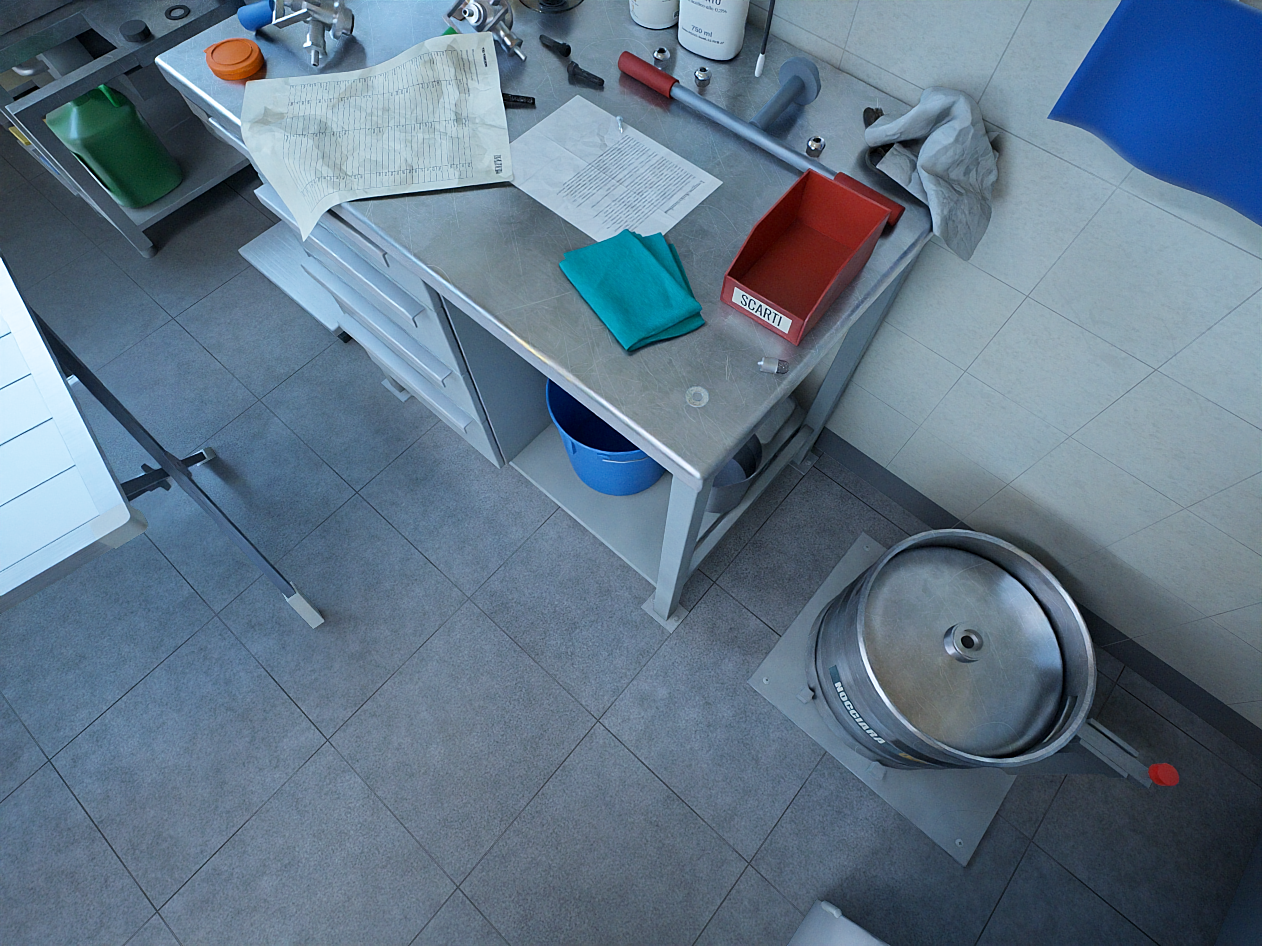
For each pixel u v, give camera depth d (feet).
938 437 4.373
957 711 3.588
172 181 6.121
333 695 4.599
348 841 4.224
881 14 2.775
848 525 5.166
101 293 6.072
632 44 3.092
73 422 2.887
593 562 5.022
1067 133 2.619
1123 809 4.338
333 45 3.072
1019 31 2.488
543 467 4.703
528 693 4.616
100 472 2.786
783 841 4.244
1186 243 2.608
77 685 4.614
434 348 3.562
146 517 5.147
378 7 3.197
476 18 2.865
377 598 4.891
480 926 4.038
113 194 5.936
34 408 2.915
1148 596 4.097
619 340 2.344
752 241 2.343
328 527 5.124
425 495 5.245
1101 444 3.542
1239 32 1.903
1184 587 3.850
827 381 4.351
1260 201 2.149
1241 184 2.155
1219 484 3.240
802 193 2.493
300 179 2.748
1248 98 1.986
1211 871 4.192
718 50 2.995
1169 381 3.046
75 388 5.638
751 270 2.502
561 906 4.085
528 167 2.740
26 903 4.069
